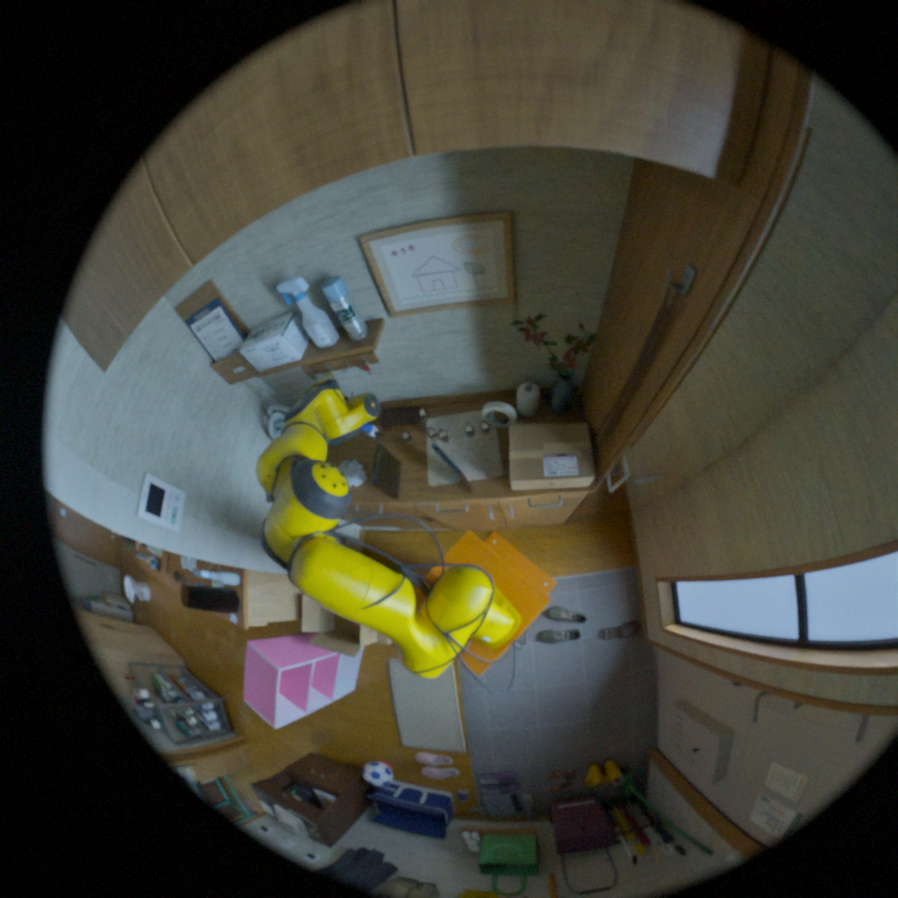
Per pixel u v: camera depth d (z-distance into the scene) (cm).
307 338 65.0
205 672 93.1
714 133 11.1
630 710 118.0
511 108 12.1
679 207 28.0
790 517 52.1
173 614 110.2
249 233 33.1
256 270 42.6
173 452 43.8
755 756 32.9
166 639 89.9
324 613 115.6
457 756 104.2
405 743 105.4
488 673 133.5
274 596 93.3
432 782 90.7
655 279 40.9
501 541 168.5
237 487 73.1
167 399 40.8
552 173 38.3
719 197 19.9
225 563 59.7
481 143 15.1
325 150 11.8
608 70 7.7
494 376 96.6
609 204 44.1
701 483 96.6
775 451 58.6
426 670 39.1
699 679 87.0
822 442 42.0
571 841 39.7
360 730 106.5
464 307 67.1
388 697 121.9
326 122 9.2
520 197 43.1
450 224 46.1
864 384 28.1
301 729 96.1
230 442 71.1
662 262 37.3
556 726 116.1
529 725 117.0
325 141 11.0
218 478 63.8
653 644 125.3
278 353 58.3
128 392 24.0
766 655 48.3
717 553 84.3
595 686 127.9
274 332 53.9
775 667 43.4
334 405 64.3
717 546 84.7
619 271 54.7
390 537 169.8
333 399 64.0
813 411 44.2
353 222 41.7
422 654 38.6
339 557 33.4
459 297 64.7
